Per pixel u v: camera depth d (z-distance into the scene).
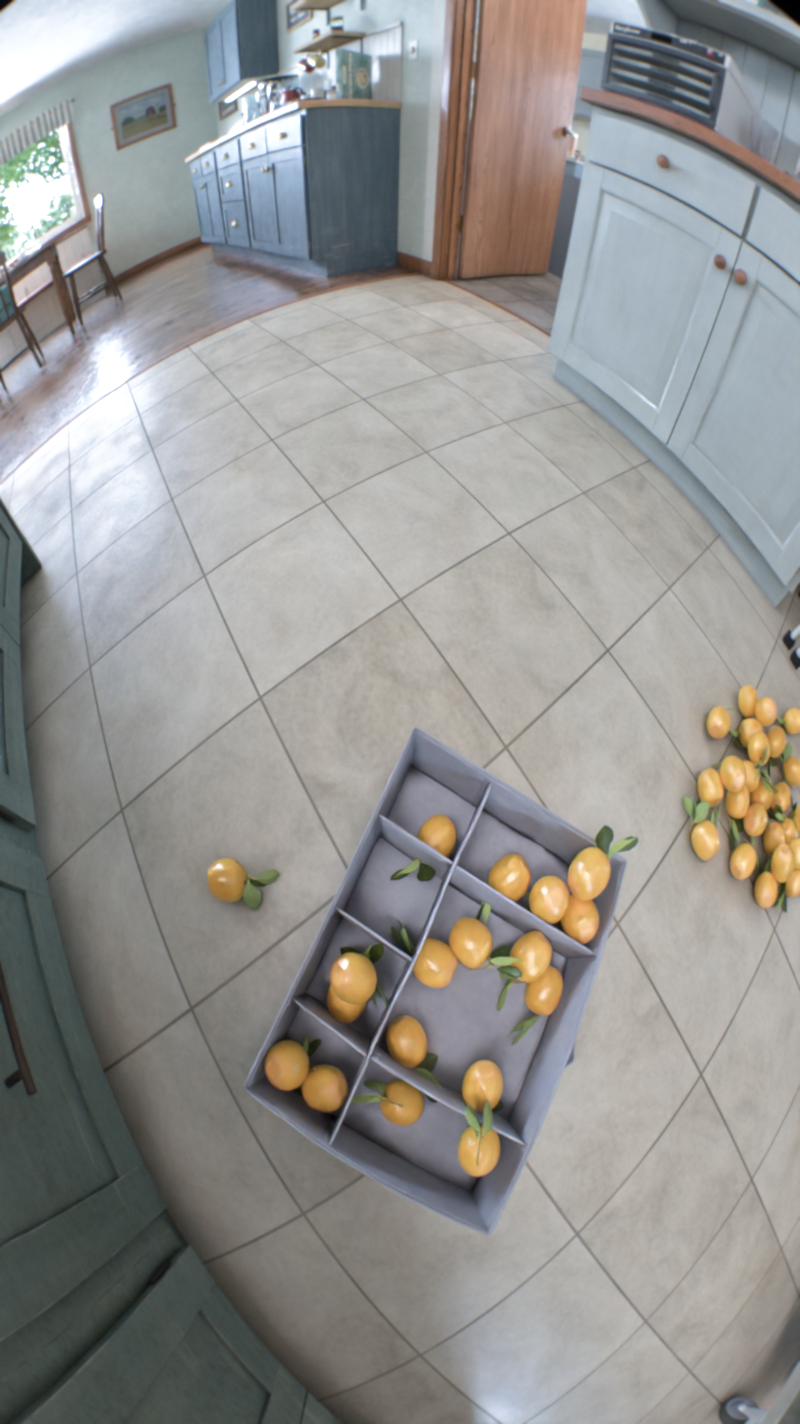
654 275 0.596
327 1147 0.377
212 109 1.467
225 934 0.556
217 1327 0.231
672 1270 0.333
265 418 1.002
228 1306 0.272
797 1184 0.331
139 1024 0.498
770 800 0.585
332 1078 0.431
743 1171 0.383
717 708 0.655
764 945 0.535
